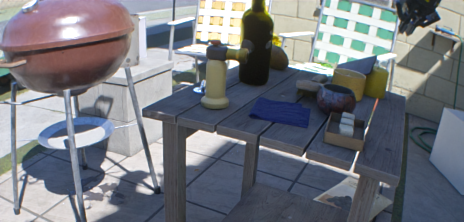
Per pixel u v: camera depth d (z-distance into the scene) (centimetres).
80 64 103.4
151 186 168.6
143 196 162.0
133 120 182.3
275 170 184.9
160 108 76.0
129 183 170.1
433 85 257.9
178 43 454.9
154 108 76.0
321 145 64.9
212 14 248.5
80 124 147.3
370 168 59.1
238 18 244.5
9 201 156.4
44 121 231.8
